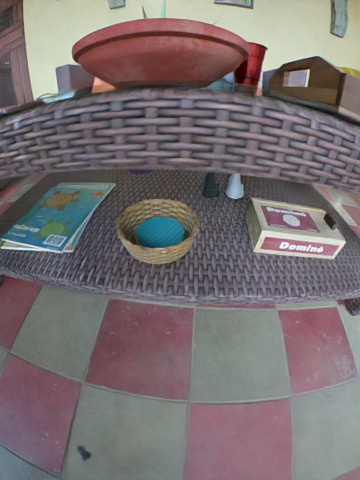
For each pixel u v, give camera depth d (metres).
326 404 0.209
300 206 0.374
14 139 0.123
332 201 0.791
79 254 0.338
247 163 0.131
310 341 0.319
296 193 0.537
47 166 0.144
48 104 0.117
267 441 0.185
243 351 0.324
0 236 0.374
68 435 0.191
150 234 0.346
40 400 0.229
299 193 0.539
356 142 0.101
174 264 0.325
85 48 0.174
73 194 0.490
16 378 0.248
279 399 0.241
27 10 0.926
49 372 0.275
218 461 0.170
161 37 0.156
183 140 0.124
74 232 0.368
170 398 0.262
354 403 0.189
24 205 0.480
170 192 0.511
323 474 0.102
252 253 0.343
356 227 0.629
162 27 0.141
